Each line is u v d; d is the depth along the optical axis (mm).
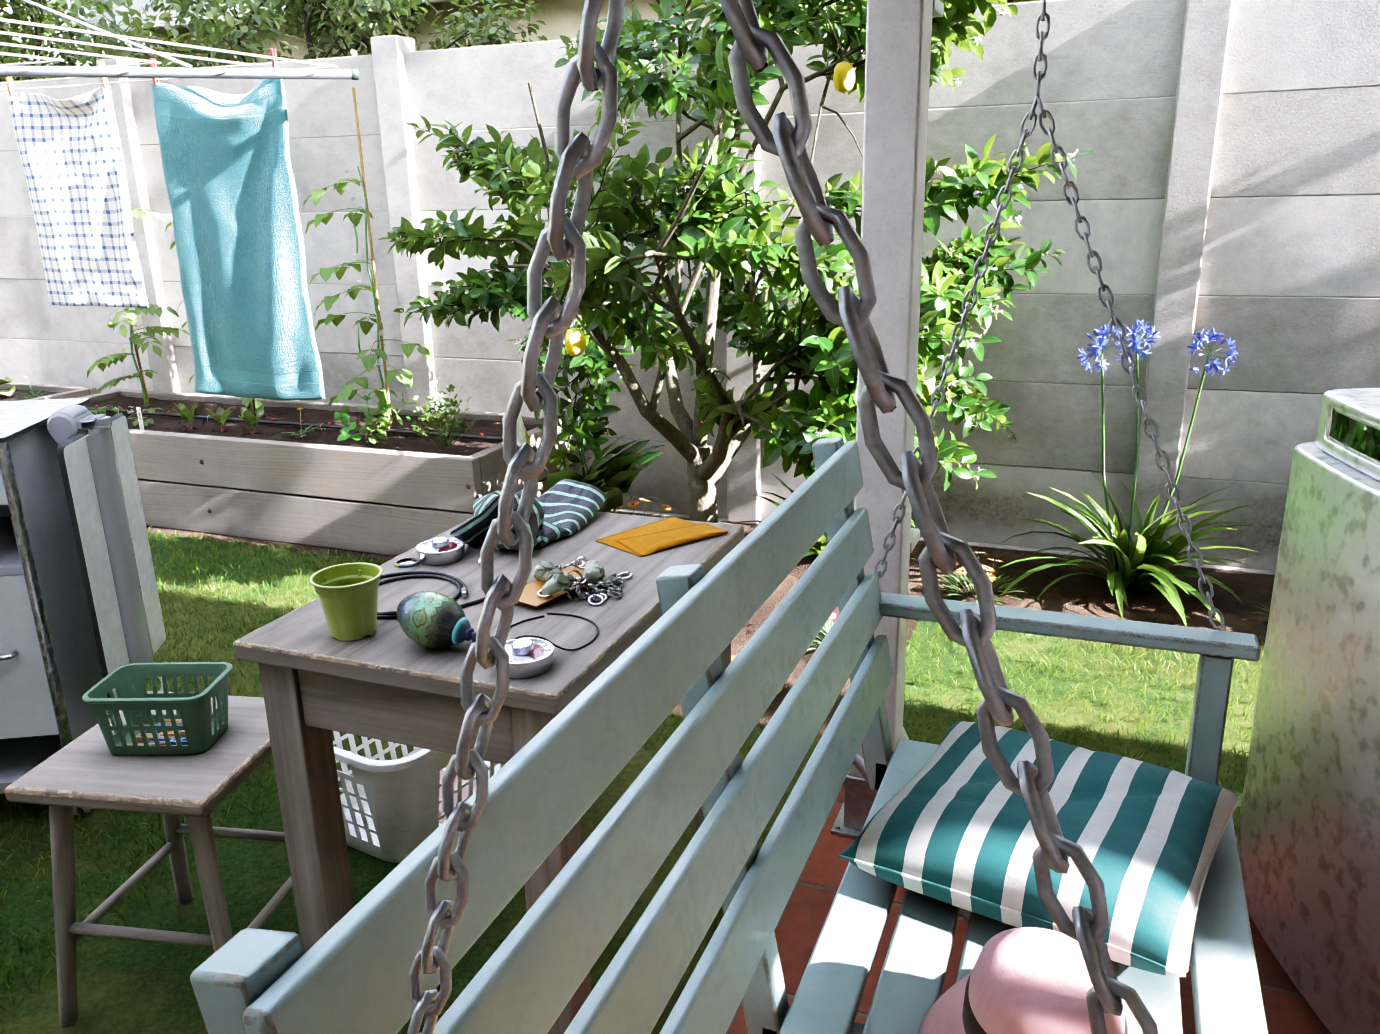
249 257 3128
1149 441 3659
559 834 753
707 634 1023
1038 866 313
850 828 2255
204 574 3891
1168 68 3370
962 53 3574
